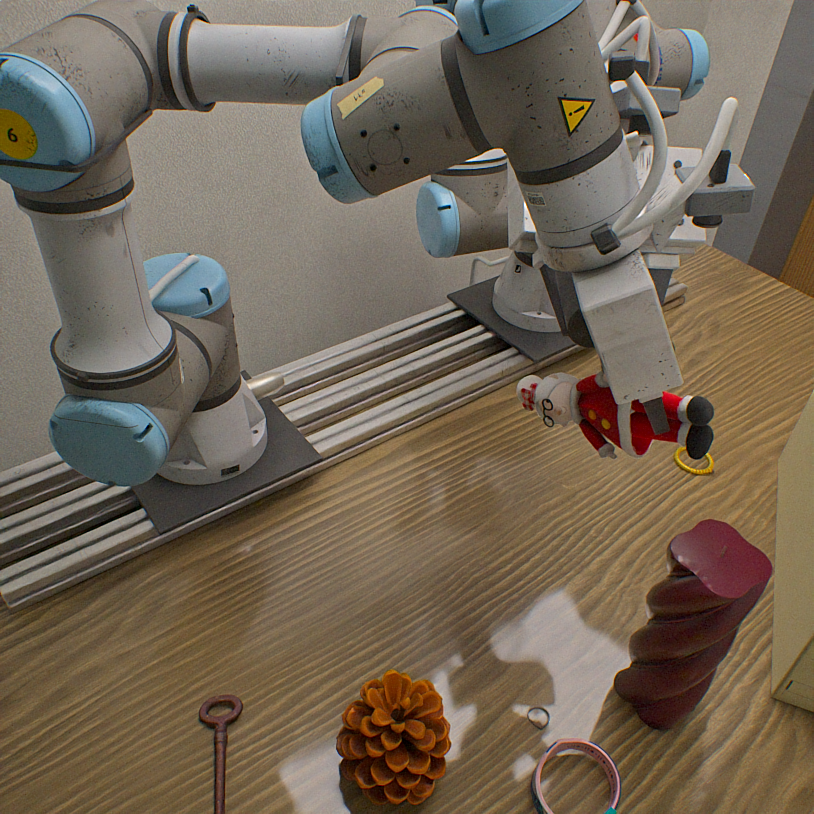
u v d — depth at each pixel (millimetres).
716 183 422
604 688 653
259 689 641
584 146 393
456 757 604
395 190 1231
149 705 627
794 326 1090
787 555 726
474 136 399
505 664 667
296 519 783
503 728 623
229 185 1058
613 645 686
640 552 767
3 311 977
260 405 861
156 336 569
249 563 739
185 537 760
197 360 645
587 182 404
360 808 572
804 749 619
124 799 571
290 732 614
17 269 957
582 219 417
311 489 816
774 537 789
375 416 868
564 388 568
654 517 804
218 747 593
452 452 867
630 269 418
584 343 463
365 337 979
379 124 401
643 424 530
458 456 863
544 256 453
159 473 773
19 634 672
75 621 684
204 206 1055
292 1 964
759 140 1421
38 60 421
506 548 765
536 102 380
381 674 656
